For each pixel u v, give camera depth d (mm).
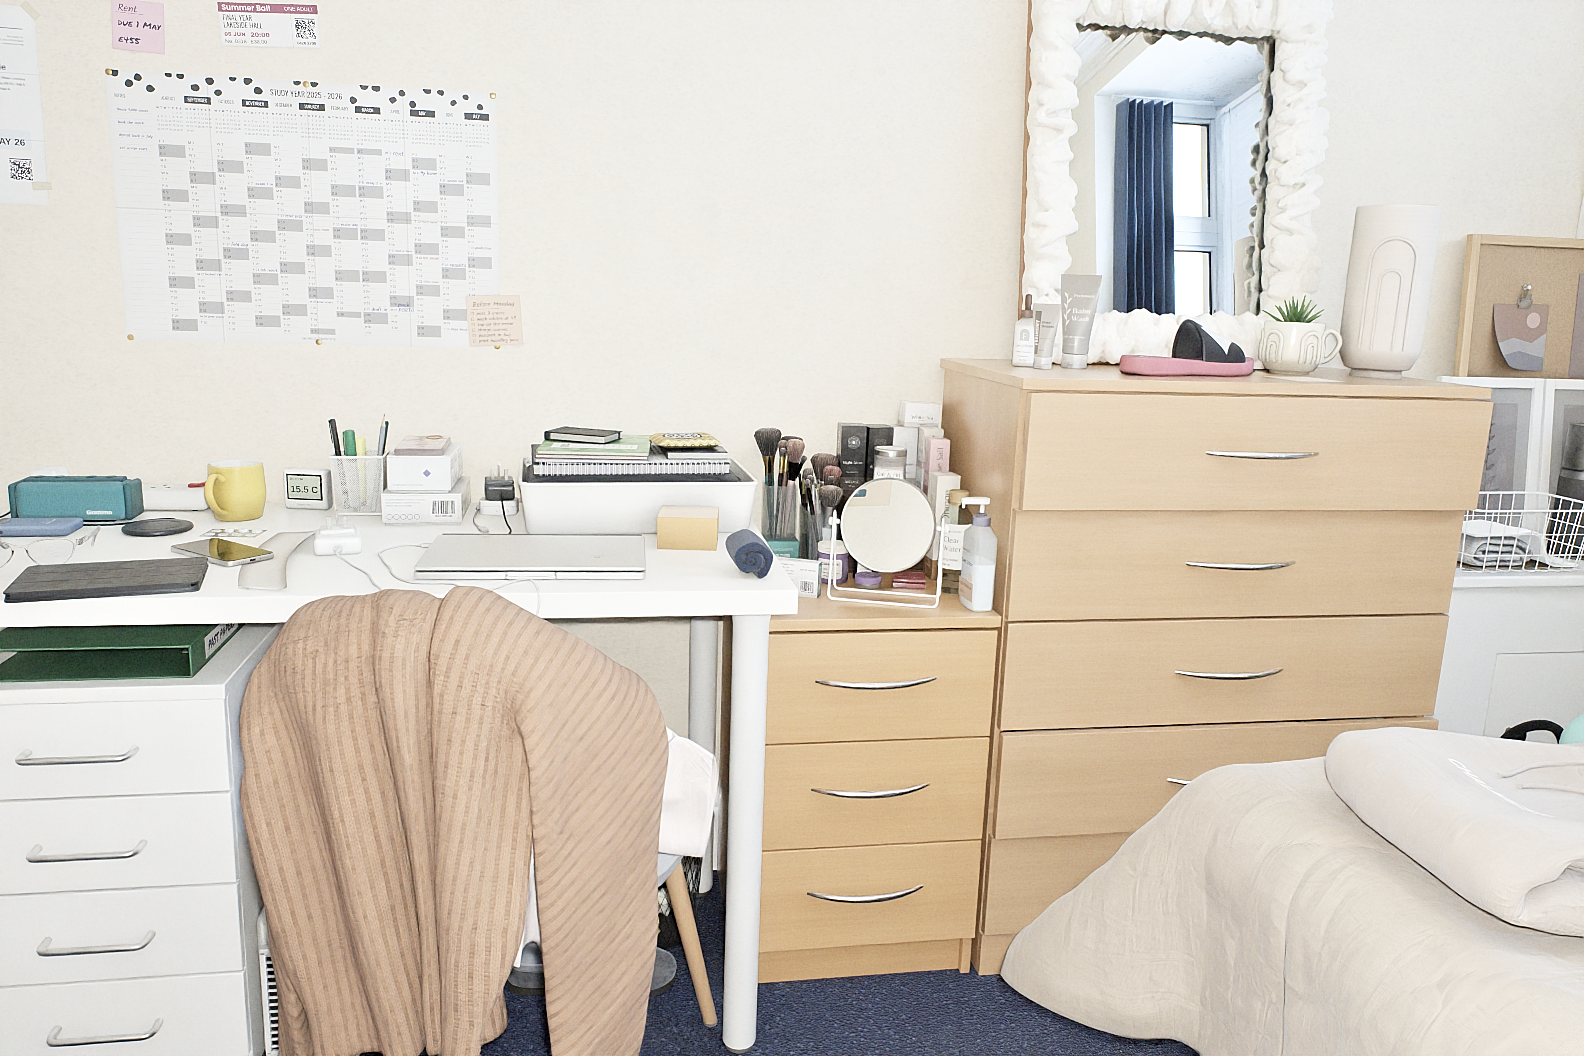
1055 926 1419
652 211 1993
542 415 2033
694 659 2056
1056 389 1731
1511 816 997
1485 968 931
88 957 1548
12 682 1478
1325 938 1070
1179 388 1766
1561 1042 847
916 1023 1810
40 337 1867
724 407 2087
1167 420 1755
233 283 1900
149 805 1519
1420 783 1074
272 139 1865
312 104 1864
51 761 1450
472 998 1161
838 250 2063
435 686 1149
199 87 1831
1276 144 2077
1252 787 1259
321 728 1170
